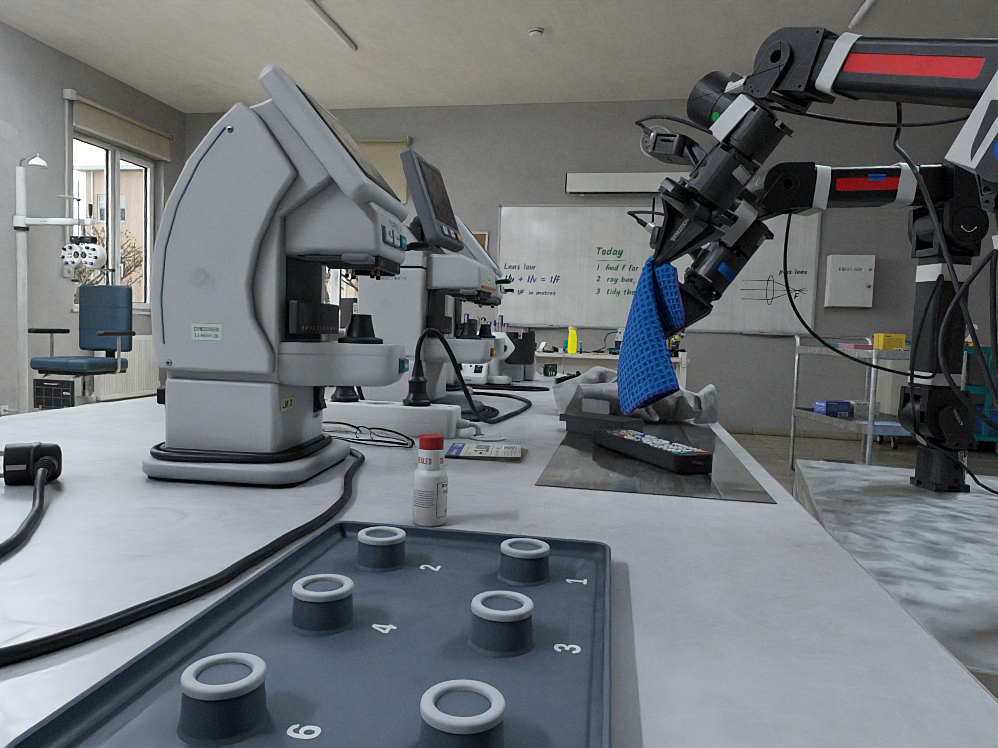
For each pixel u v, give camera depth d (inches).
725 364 259.97
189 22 205.83
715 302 258.81
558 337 271.47
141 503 21.51
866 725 10.44
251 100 276.56
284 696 10.40
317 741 9.31
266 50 225.07
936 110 241.63
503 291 56.49
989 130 22.04
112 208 263.78
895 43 24.88
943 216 37.22
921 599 22.02
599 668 11.51
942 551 27.22
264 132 23.75
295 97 23.22
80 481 24.09
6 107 213.00
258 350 24.23
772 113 30.39
